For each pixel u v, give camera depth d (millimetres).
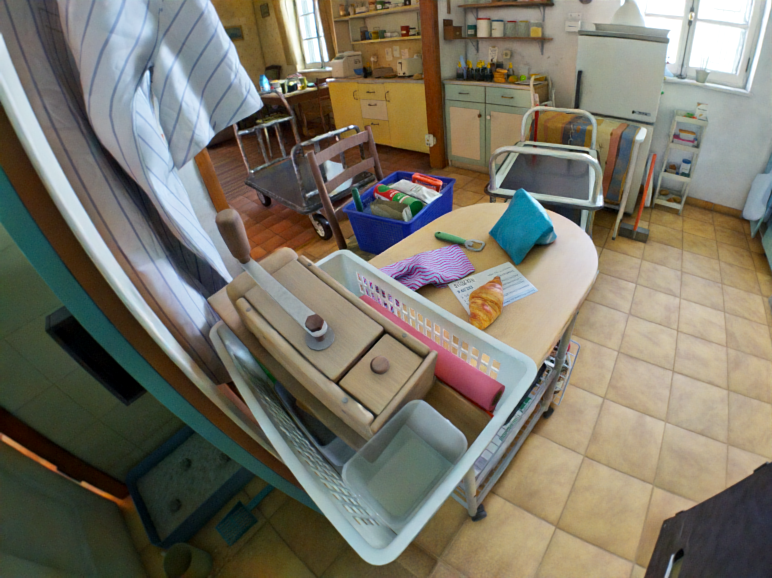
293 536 723
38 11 166
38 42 172
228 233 272
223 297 399
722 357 1249
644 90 1825
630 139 1679
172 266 334
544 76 2568
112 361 212
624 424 1050
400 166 3245
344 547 718
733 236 2083
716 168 2259
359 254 1240
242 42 4361
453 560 707
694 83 2049
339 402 255
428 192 1202
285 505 799
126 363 209
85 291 176
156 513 663
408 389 277
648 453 945
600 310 1558
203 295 406
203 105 294
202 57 280
